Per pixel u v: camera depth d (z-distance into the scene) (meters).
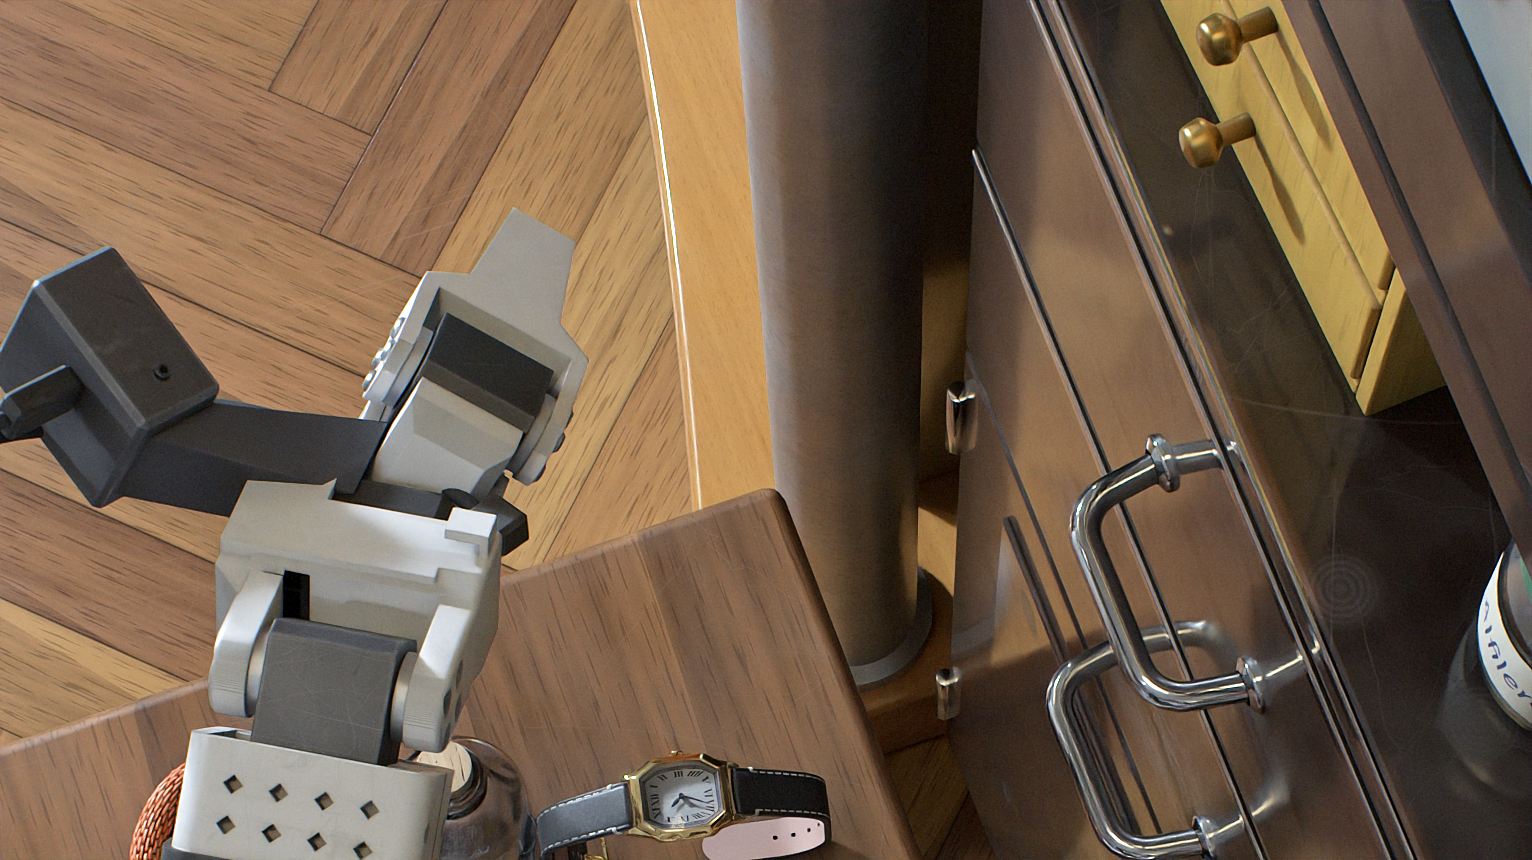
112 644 1.806
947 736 1.794
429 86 1.876
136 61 1.879
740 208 1.778
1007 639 1.409
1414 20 0.677
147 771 1.209
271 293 1.849
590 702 1.214
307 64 1.879
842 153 1.203
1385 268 0.860
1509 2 0.644
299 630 0.864
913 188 1.261
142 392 0.879
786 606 1.222
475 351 0.916
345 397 1.836
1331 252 0.894
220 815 0.862
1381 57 0.703
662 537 1.227
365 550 0.886
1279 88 0.881
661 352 1.841
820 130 1.188
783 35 1.134
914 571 1.647
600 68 1.878
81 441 0.898
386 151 1.867
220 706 0.871
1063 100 0.991
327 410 1.835
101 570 1.815
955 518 1.741
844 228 1.258
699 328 1.764
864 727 1.213
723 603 1.222
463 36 1.882
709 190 1.781
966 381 1.309
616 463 1.828
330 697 0.863
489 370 0.914
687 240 1.775
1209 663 1.064
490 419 0.908
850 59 1.142
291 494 0.897
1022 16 1.005
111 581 1.814
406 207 1.860
